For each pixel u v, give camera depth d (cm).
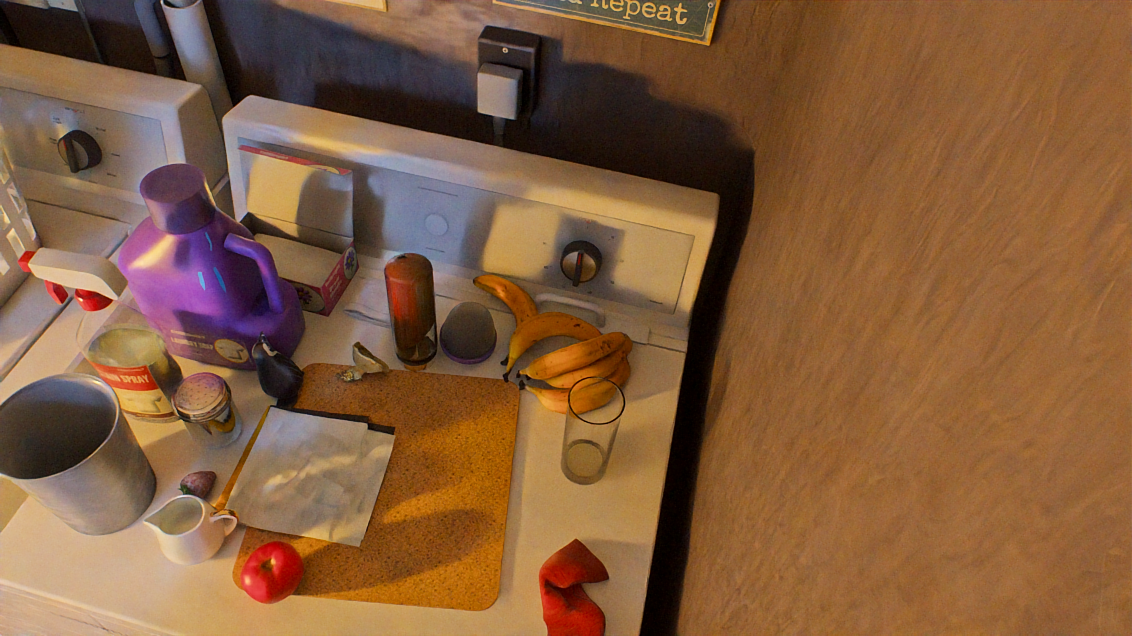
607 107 119.4
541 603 85.1
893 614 30.4
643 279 109.2
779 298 70.8
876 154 48.8
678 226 103.5
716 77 111.3
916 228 38.2
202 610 81.5
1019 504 23.3
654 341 110.8
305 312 108.9
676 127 119.2
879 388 38.3
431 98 125.8
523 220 107.7
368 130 109.7
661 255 106.4
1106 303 21.2
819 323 53.6
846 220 52.6
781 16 102.3
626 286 110.5
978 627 23.9
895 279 39.6
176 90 112.2
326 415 96.6
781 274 72.6
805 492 47.2
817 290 56.5
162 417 93.9
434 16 114.3
